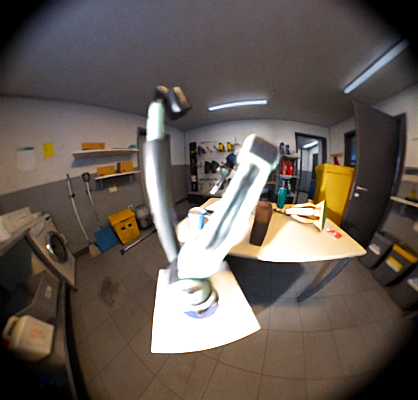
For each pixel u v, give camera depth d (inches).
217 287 11.99
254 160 4.96
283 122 58.55
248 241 15.56
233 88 34.94
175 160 103.82
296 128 53.90
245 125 77.47
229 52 11.49
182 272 4.83
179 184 115.36
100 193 38.70
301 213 16.15
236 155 13.81
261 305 15.11
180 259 6.09
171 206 8.18
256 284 23.78
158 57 11.25
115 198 49.27
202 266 4.74
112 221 38.86
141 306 14.11
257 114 61.62
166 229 7.99
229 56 13.46
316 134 44.03
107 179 42.61
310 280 15.05
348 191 18.23
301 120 46.22
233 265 35.28
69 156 16.78
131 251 39.20
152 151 6.07
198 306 5.45
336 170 23.50
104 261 26.02
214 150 94.53
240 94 39.76
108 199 44.29
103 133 32.37
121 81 15.55
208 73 24.34
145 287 22.03
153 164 6.36
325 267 15.43
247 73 21.42
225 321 5.86
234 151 13.52
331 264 14.45
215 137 95.16
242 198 4.75
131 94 27.18
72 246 17.26
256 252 12.67
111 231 41.21
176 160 105.33
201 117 76.17
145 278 26.08
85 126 19.96
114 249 36.53
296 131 55.02
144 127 60.10
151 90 30.23
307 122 44.47
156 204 7.23
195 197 108.30
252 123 73.63
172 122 80.13
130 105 36.25
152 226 67.18
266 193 80.29
